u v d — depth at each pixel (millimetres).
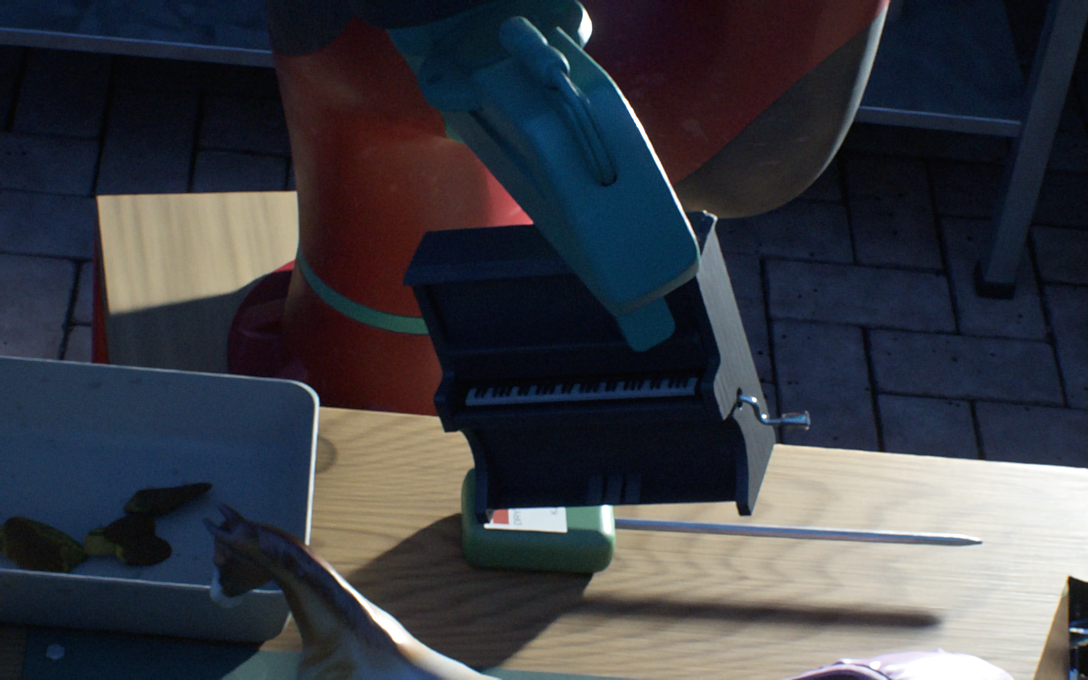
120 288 1740
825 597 1422
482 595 1394
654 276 927
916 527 1469
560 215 920
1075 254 3213
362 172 1540
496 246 1041
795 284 3110
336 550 1405
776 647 1391
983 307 3119
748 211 1419
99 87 3229
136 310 1726
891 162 3303
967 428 2962
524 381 1061
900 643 1403
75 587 1311
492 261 1034
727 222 3178
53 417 1432
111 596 1316
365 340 1623
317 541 1408
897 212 3231
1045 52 2927
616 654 1375
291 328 1670
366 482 1445
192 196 1817
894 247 3180
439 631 1372
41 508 1396
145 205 1804
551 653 1370
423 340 1619
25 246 2999
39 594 1316
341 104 1480
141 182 3104
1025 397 3011
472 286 1046
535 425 1055
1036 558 1462
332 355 1640
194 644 1341
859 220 3211
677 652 1381
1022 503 1493
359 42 1410
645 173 916
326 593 1184
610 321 1038
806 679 1321
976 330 3087
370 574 1395
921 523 1472
